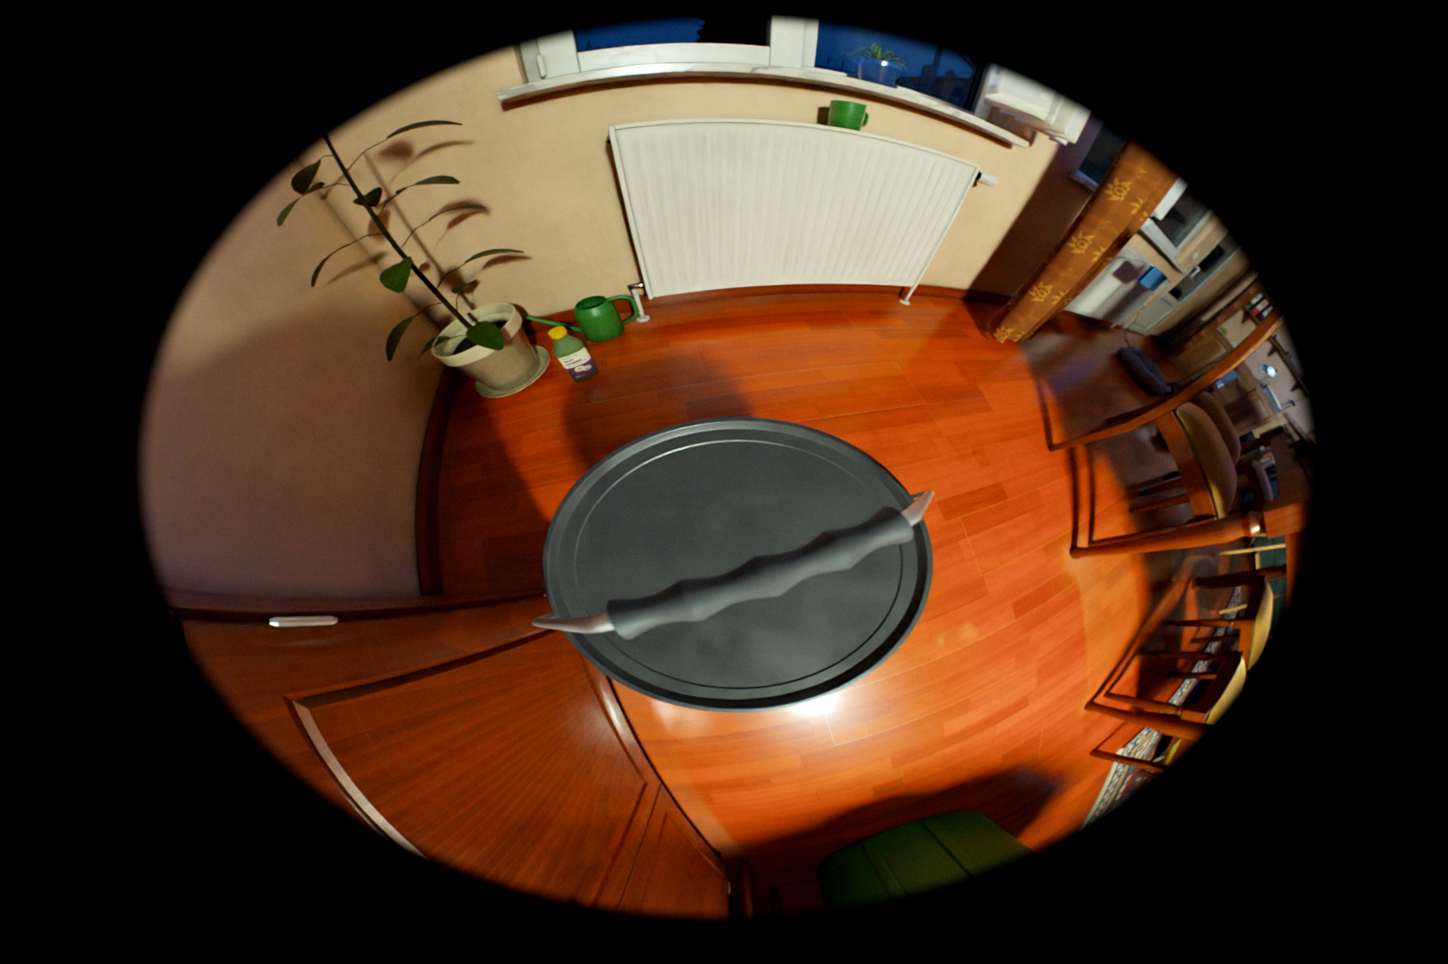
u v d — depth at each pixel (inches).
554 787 5.83
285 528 8.85
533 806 3.99
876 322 36.35
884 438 28.87
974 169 12.50
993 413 30.51
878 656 8.03
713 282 30.44
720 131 11.10
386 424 20.78
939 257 31.60
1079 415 31.15
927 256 27.51
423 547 21.97
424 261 18.44
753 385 31.32
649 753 16.48
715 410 30.05
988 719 16.06
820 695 7.43
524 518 25.59
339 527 13.70
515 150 10.10
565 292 30.86
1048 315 27.69
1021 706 16.07
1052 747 11.57
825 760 15.91
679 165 14.43
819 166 15.30
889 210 20.60
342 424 15.44
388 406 21.10
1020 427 29.81
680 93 7.46
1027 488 26.55
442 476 27.23
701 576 9.52
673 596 3.09
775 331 34.89
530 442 28.78
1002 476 27.17
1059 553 23.30
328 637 3.31
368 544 16.09
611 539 9.99
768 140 12.24
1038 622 20.35
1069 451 28.54
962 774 12.65
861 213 21.23
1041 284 22.11
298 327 9.19
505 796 3.66
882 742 16.44
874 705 18.46
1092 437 21.96
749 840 9.96
